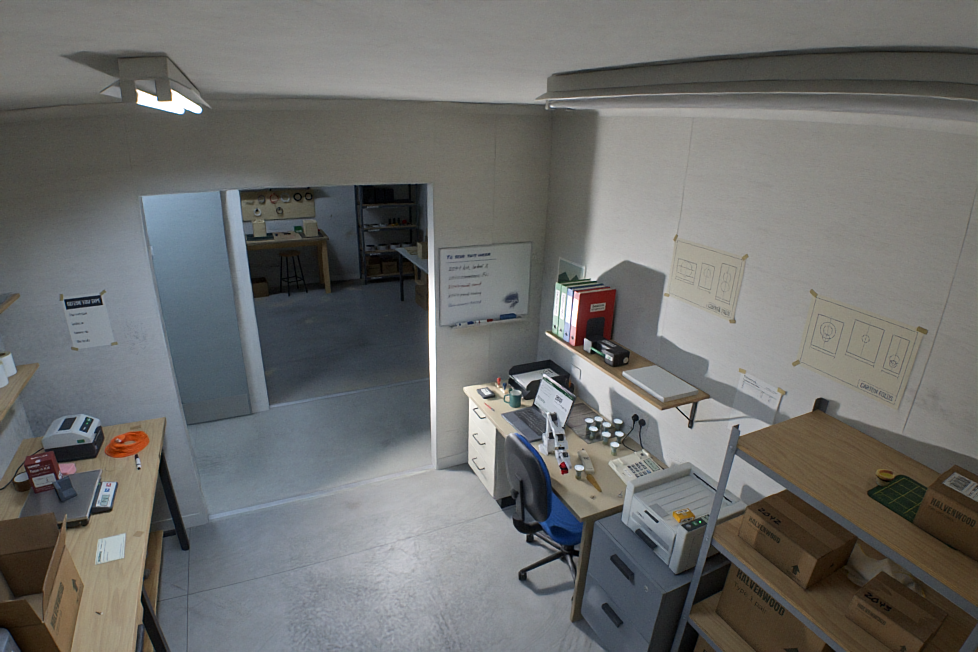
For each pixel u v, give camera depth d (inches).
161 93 37.24
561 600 111.04
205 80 57.91
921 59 23.54
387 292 314.80
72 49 29.58
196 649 95.30
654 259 104.97
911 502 55.34
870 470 61.60
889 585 58.31
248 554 120.09
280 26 27.43
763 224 81.18
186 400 167.94
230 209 156.13
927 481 59.03
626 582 87.57
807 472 61.54
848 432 70.05
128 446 96.17
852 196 67.35
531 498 101.15
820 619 58.81
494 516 135.68
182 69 45.68
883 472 58.23
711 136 87.72
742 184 83.62
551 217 137.50
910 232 61.05
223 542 123.14
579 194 124.92
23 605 49.56
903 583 61.24
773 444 67.40
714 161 88.03
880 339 66.51
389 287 324.57
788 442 67.83
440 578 116.14
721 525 75.19
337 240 327.66
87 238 97.43
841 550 63.78
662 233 101.94
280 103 103.72
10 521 60.28
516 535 129.42
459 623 105.08
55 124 88.36
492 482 134.89
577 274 129.78
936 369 60.17
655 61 38.86
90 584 67.13
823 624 58.09
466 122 121.86
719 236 89.53
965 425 57.39
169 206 146.81
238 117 101.89
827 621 58.45
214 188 104.61
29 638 51.57
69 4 18.63
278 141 106.67
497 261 137.64
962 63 21.70
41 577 63.51
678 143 94.76
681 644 88.60
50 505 78.19
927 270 59.79
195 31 27.55
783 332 80.58
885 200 63.33
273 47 35.02
